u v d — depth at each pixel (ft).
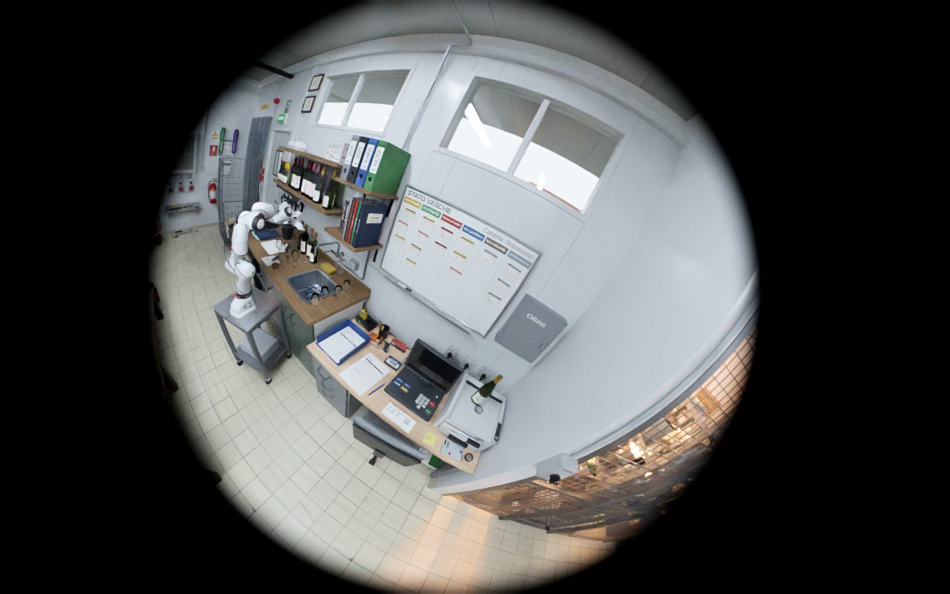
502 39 1.744
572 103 2.015
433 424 3.369
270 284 4.050
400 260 4.290
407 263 4.228
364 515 2.540
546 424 2.210
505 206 3.133
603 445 1.375
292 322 3.979
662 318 1.334
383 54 2.608
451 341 4.531
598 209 2.531
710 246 0.917
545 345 3.403
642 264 2.020
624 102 1.575
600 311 2.626
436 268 4.005
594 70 1.524
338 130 3.804
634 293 1.974
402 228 3.990
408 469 3.991
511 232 3.247
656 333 1.337
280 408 3.602
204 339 3.276
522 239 3.213
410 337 5.019
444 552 2.277
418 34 2.052
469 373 4.660
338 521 2.170
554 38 1.310
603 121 1.935
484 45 1.984
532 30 1.324
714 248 0.865
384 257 4.443
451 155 3.126
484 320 3.970
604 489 1.664
